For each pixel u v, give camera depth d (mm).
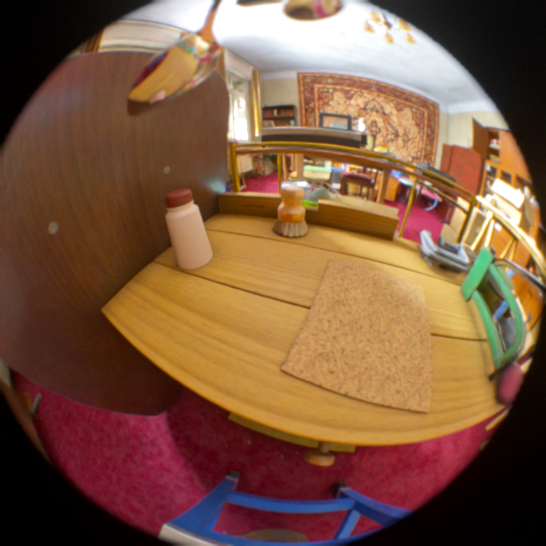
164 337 157
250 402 111
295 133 396
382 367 116
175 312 183
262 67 2367
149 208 223
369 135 770
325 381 117
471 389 51
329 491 195
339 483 201
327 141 377
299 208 283
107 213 157
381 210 830
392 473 164
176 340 155
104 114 83
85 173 104
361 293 189
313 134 379
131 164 159
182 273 238
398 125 2344
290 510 105
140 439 334
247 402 111
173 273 239
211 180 342
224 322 173
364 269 222
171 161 221
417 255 249
